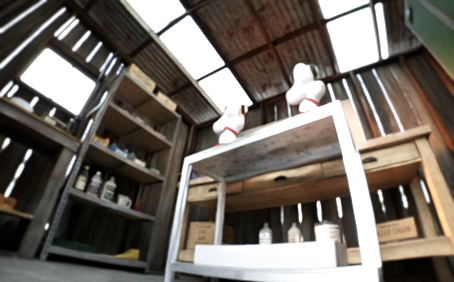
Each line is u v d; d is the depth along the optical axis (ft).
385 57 6.823
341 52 7.617
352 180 2.296
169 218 8.736
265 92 9.786
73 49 6.650
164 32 7.805
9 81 4.556
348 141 2.545
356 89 7.040
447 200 2.786
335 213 5.736
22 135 4.566
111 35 8.103
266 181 5.162
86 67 6.734
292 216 6.429
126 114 6.318
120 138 7.723
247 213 7.377
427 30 3.551
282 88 9.432
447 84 5.203
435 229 4.030
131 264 5.141
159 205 6.536
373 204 5.238
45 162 5.235
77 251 4.113
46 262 3.317
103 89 7.180
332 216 5.743
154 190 8.470
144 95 7.602
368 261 1.806
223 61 8.170
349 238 5.178
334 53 7.725
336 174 4.266
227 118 5.576
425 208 3.953
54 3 6.189
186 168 4.550
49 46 5.817
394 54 6.646
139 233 7.322
